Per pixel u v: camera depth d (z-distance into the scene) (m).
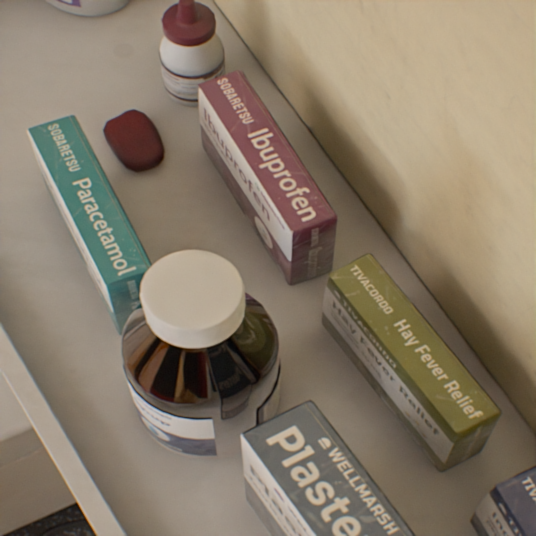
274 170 0.600
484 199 0.526
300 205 0.593
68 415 0.616
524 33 0.426
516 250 0.524
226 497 0.600
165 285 0.489
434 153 0.548
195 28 0.631
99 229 0.587
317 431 0.505
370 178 0.637
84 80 0.692
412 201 0.602
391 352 0.564
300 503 0.493
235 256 0.651
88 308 0.638
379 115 0.582
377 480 0.604
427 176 0.569
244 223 0.658
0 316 0.636
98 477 0.604
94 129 0.680
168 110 0.685
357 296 0.575
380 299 0.574
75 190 0.595
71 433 0.612
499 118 0.475
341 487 0.496
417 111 0.541
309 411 0.508
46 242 0.653
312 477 0.497
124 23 0.707
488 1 0.437
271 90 0.690
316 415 0.508
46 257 0.649
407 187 0.598
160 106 0.686
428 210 0.589
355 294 0.575
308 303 0.641
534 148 0.463
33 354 0.628
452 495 0.602
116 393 0.621
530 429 0.616
